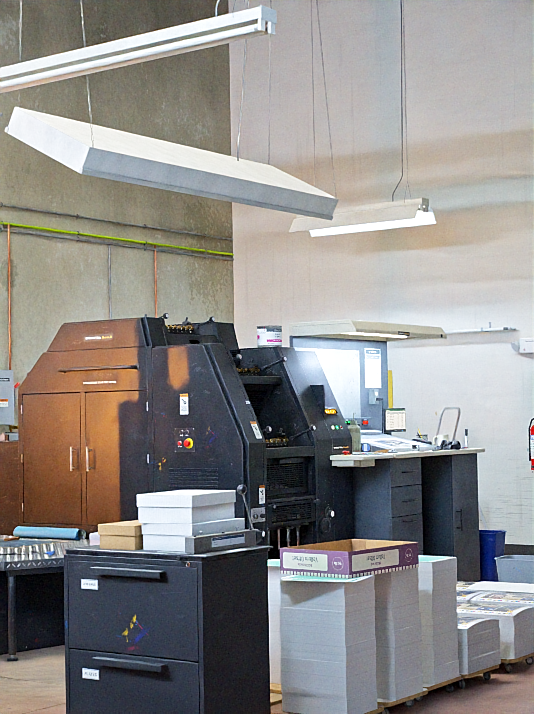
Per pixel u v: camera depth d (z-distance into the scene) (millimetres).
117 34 12830
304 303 13619
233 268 14123
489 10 12547
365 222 11539
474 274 12573
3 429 11486
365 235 13239
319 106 13571
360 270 13262
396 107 13076
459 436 12622
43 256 11941
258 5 14019
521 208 12324
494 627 6597
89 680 5254
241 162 9305
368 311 13201
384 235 13119
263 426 8826
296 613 5623
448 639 6266
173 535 5179
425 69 12908
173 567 5035
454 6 12750
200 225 13716
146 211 13063
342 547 6113
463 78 12681
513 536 12296
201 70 13828
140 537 5275
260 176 8999
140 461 8472
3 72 7384
